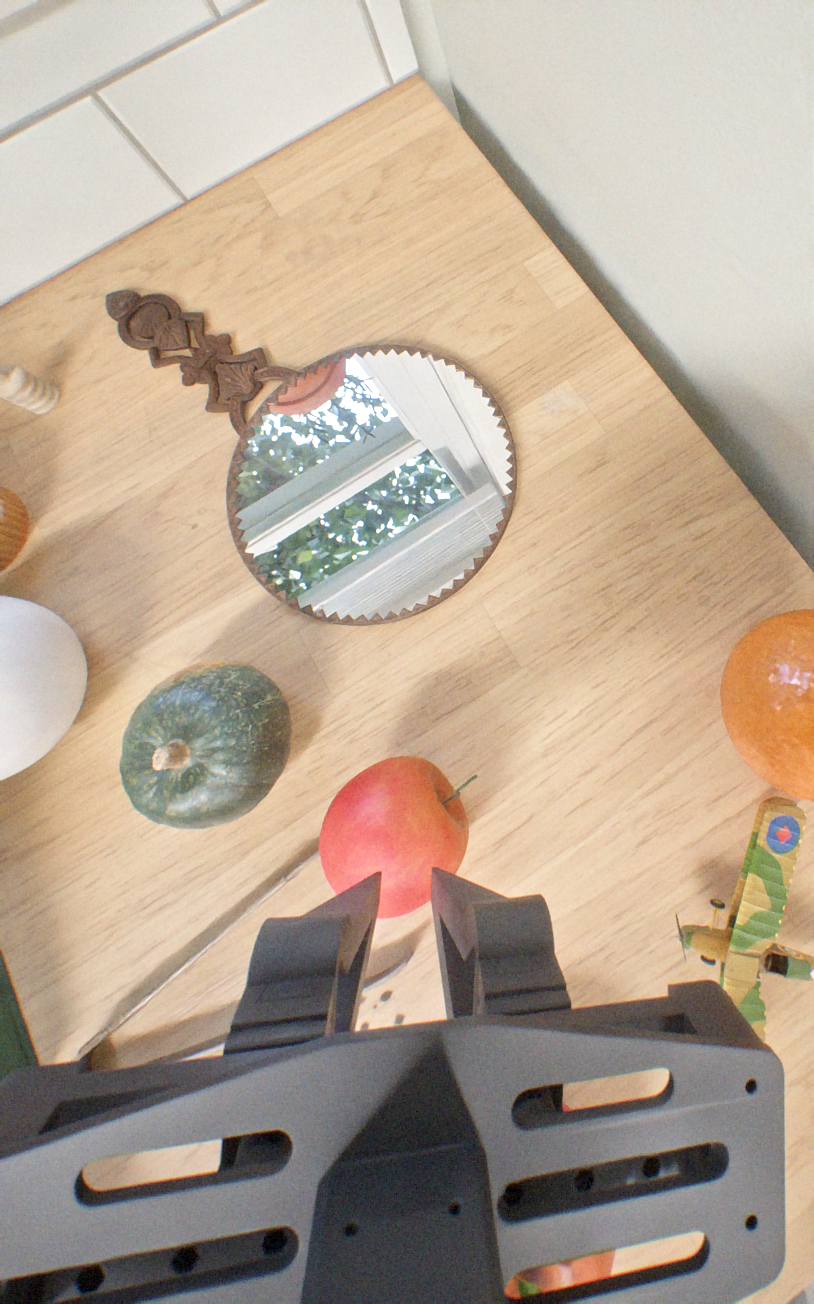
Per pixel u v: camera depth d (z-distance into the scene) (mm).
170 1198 100
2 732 266
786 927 272
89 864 299
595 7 244
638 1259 246
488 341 359
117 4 303
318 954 144
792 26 171
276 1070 105
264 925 148
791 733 228
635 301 376
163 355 372
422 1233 95
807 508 331
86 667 307
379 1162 107
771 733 233
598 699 303
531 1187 126
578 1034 117
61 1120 109
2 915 296
